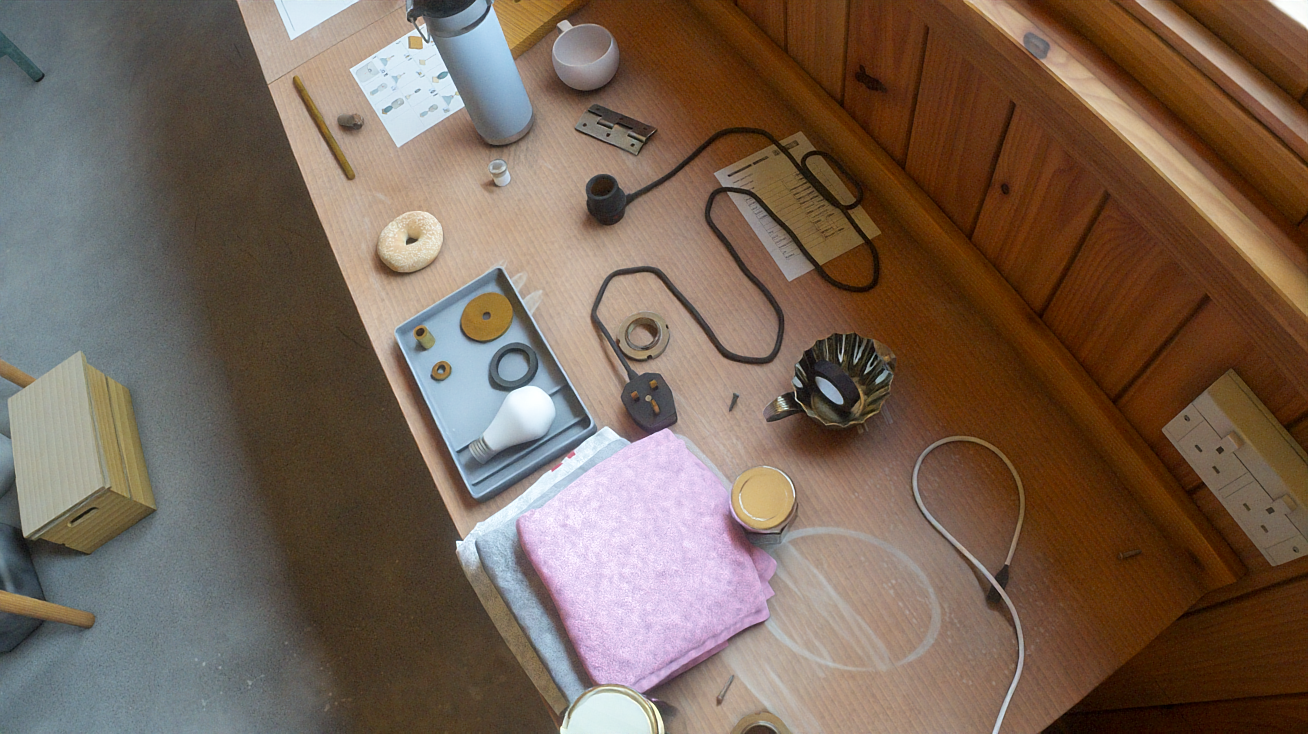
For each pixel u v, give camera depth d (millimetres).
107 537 1825
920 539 764
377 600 1691
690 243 944
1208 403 554
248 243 2184
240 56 2571
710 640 720
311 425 1900
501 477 849
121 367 2070
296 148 1113
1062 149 617
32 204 2443
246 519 1816
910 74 760
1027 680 692
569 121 1053
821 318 880
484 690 1581
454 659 1616
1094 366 733
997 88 651
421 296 966
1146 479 709
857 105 892
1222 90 464
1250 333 506
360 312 970
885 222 921
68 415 1766
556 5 1126
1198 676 812
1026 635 710
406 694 1595
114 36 2791
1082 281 685
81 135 2554
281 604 1714
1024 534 750
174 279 2175
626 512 741
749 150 991
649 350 884
